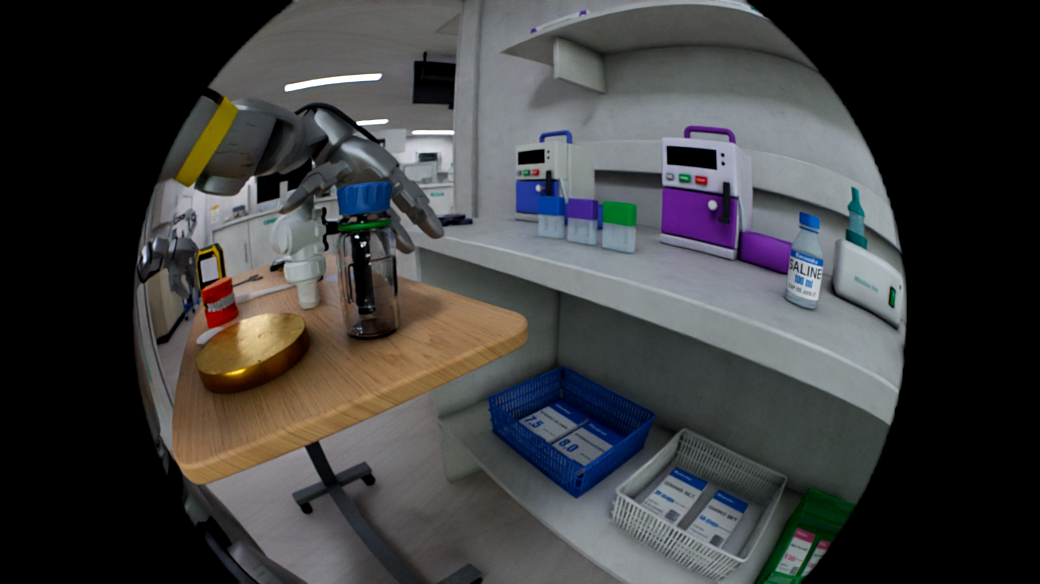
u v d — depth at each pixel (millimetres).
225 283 327
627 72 742
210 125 85
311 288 381
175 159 66
